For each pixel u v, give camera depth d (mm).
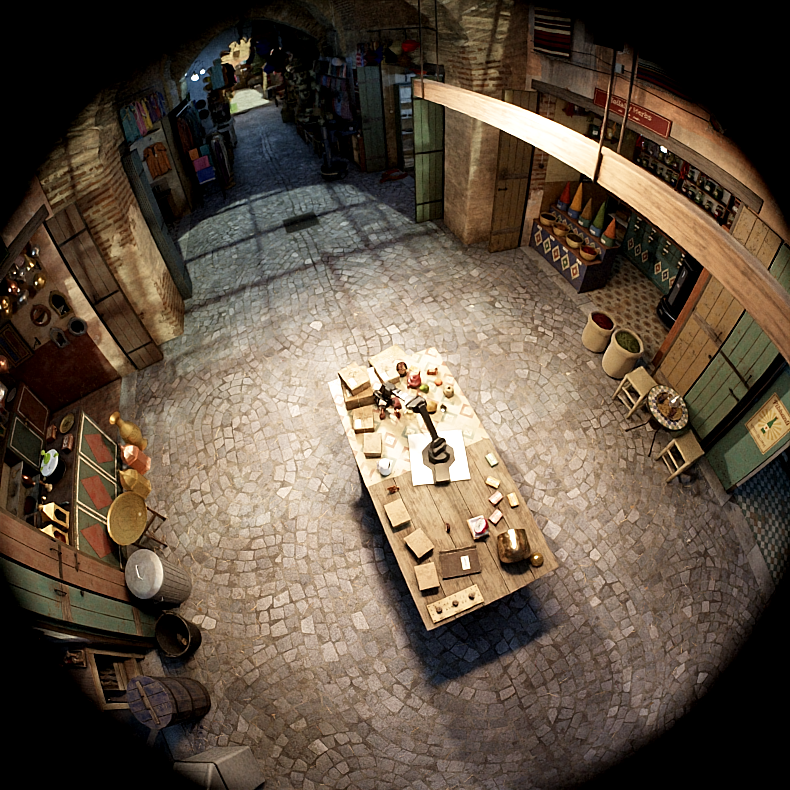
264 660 2342
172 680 1881
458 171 4294
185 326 4431
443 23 2541
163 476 3257
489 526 2146
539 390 3600
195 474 3266
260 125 10622
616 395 3408
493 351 3897
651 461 3081
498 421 3437
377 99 5372
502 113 1273
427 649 2390
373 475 2370
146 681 1654
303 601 2628
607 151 946
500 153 3630
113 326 3416
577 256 4098
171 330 4232
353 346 4024
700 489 2848
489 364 3805
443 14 2361
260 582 2710
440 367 2813
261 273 4903
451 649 2378
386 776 1774
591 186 4383
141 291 3620
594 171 995
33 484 3041
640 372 3177
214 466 3307
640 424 3313
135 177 3073
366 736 1993
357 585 2697
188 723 1937
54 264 2518
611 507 2885
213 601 2603
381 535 2916
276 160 7736
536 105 3154
